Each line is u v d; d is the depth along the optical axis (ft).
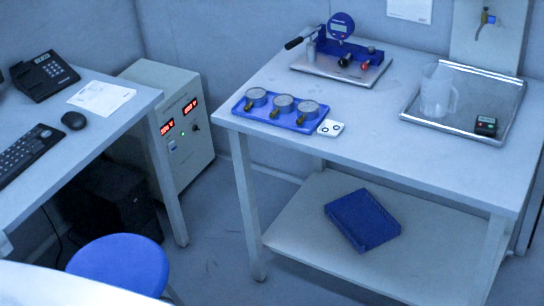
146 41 8.601
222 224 8.090
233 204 8.376
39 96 6.339
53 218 8.042
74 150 5.632
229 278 7.350
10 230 4.932
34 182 5.308
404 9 6.000
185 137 8.236
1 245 4.833
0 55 6.506
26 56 6.852
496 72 5.652
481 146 4.909
